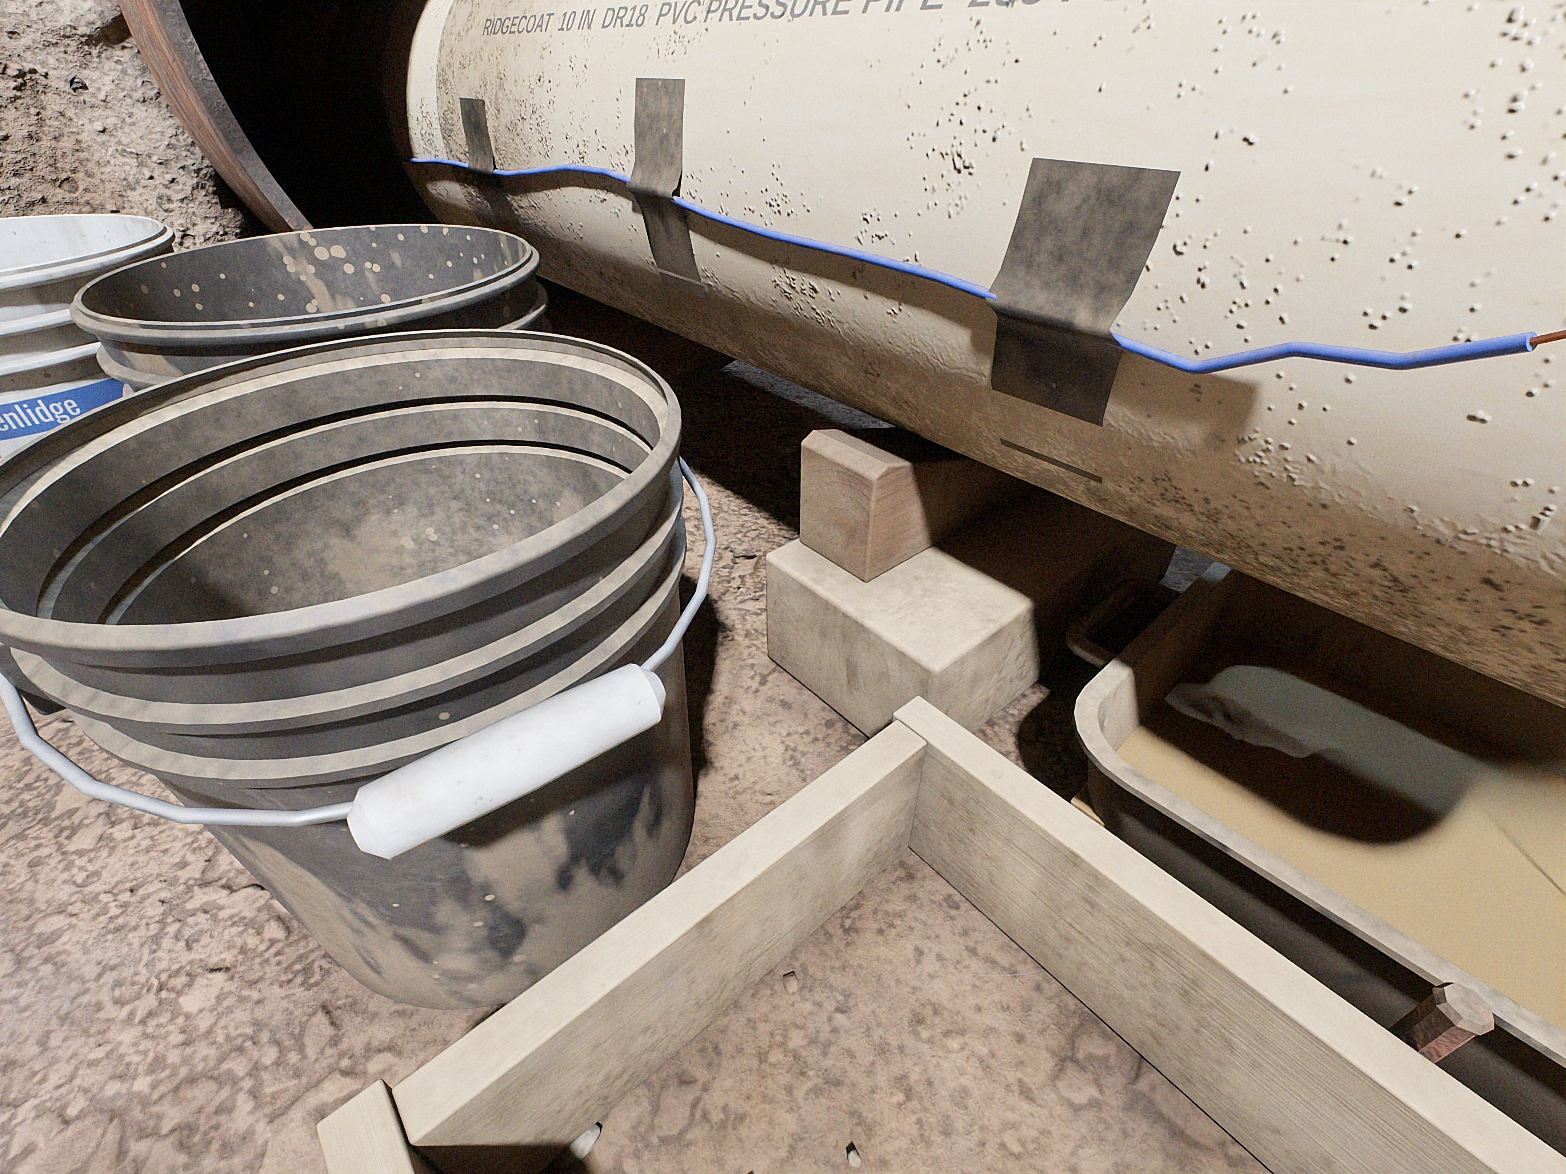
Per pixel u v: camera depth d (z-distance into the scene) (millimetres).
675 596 293
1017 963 330
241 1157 275
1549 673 212
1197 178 203
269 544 330
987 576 420
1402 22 169
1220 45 195
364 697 186
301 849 228
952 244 269
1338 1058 222
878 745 320
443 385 345
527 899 274
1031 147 236
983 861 327
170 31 448
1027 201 241
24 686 213
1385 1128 219
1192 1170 269
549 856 266
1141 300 226
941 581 416
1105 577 464
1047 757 426
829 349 365
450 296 373
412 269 534
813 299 345
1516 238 161
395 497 366
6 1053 304
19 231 563
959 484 431
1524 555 187
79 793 413
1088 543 447
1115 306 231
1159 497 272
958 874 348
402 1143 203
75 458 254
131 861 377
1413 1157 216
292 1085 294
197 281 465
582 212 475
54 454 250
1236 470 234
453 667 194
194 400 294
